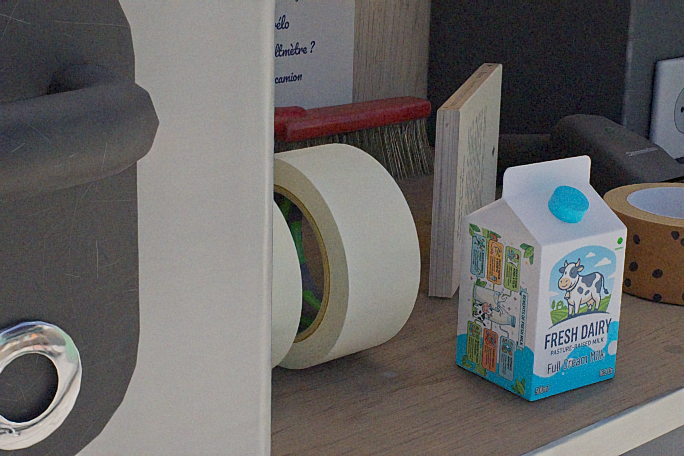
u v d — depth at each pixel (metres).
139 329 0.340
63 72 0.306
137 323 0.338
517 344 0.688
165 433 0.356
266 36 0.351
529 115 1.138
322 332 0.691
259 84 0.351
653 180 0.974
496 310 0.697
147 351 0.346
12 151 0.255
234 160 0.351
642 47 1.063
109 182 0.323
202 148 0.343
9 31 0.296
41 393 0.323
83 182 0.277
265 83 0.354
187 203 0.344
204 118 0.341
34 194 0.267
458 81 1.191
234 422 0.372
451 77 1.196
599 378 0.712
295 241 0.768
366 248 0.676
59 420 0.327
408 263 0.695
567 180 0.704
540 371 0.684
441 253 0.826
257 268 0.365
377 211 0.687
